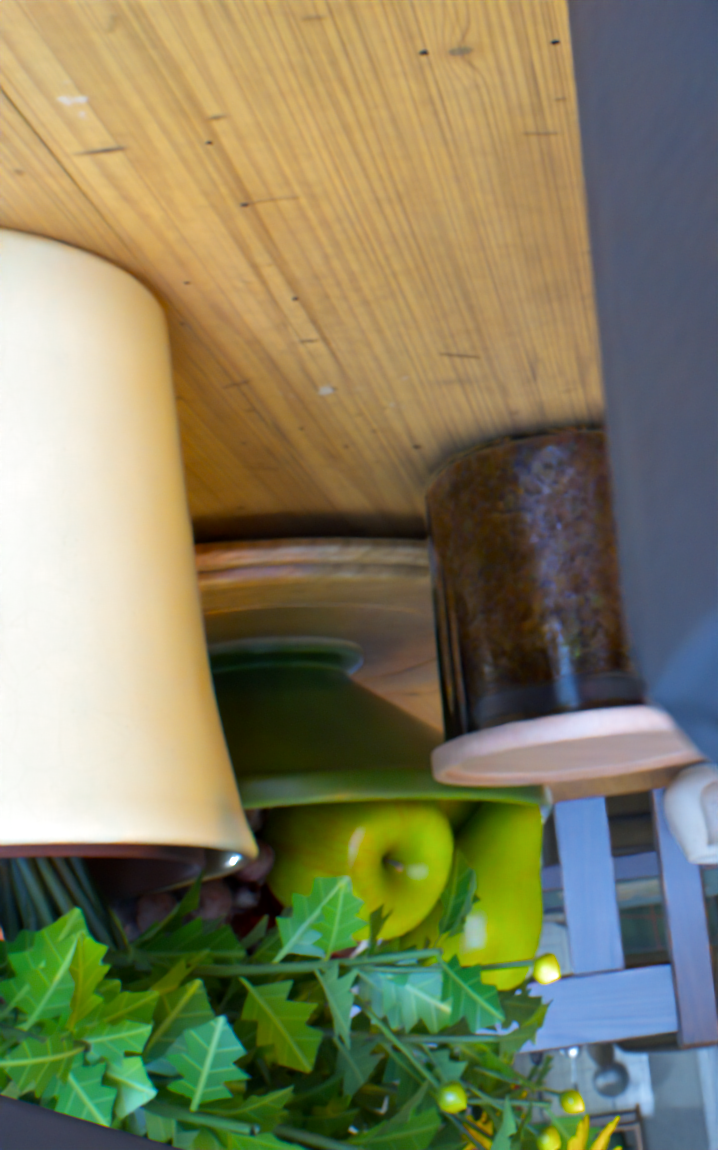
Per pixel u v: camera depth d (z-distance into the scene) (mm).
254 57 438
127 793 458
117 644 478
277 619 853
